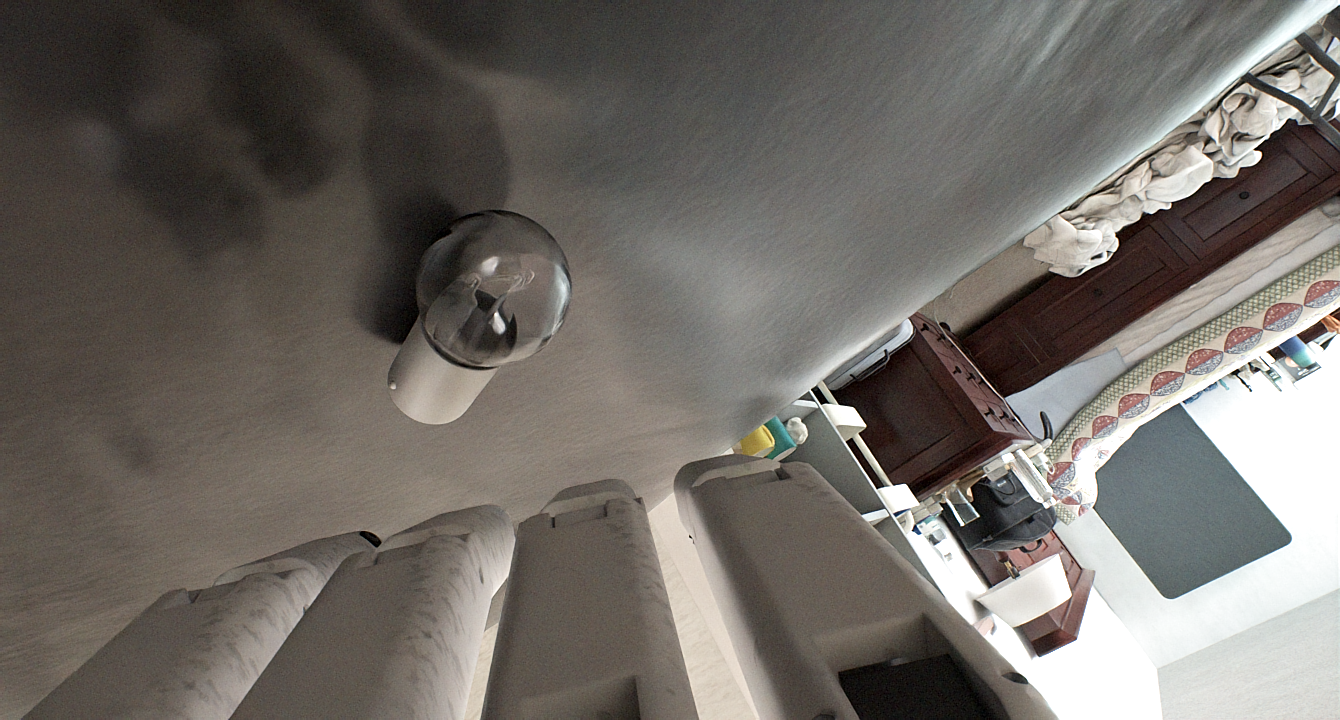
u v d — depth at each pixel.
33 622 0.161
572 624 0.060
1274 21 0.193
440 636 0.067
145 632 0.074
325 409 0.145
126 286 0.098
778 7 0.112
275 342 0.122
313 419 0.146
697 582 0.741
